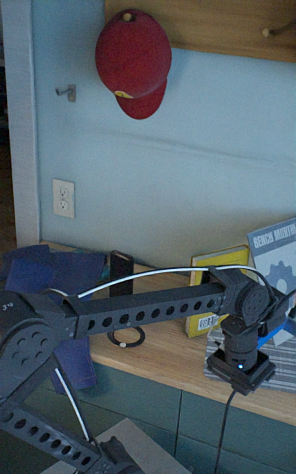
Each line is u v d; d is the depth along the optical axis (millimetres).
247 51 1220
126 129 1433
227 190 1400
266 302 891
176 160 1417
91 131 1474
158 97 1351
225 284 831
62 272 1436
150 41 1214
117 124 1436
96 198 1560
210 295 816
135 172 1477
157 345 1245
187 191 1443
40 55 1434
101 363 1209
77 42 1380
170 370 1173
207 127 1348
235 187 1388
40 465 1470
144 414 1238
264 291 873
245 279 864
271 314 894
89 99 1435
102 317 693
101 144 1479
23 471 1511
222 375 985
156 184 1469
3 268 1508
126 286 1343
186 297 787
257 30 1194
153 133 1409
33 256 1514
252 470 1187
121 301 729
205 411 1165
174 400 1185
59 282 1394
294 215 1361
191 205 1456
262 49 1207
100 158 1499
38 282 1376
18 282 1372
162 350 1231
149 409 1225
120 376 1215
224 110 1315
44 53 1427
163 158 1428
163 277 1508
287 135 1284
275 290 954
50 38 1403
